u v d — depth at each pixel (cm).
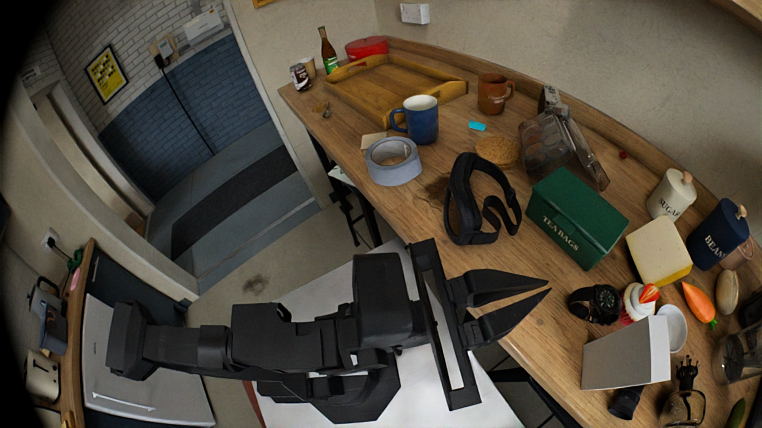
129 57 105.5
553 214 37.4
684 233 36.8
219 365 16.8
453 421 37.2
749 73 14.3
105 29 64.0
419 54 99.7
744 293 24.2
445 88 66.2
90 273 52.1
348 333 18.4
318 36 97.2
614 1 32.7
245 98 232.9
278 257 150.2
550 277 36.8
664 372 13.7
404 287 12.6
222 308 129.6
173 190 218.4
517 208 40.7
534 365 29.4
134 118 145.1
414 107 57.3
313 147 136.9
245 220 172.9
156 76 141.9
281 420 37.5
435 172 52.8
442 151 56.7
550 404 43.1
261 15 73.8
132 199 173.7
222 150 247.5
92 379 26.9
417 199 48.8
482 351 108.7
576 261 37.1
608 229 32.4
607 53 43.3
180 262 154.0
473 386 16.0
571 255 37.7
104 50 75.7
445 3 72.2
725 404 14.0
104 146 124.4
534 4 49.7
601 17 38.2
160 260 107.5
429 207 47.4
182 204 198.7
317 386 31.0
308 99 83.6
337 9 92.8
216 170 223.2
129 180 163.4
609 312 25.8
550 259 38.6
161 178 205.0
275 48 88.4
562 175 39.7
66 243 44.3
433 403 39.7
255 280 140.9
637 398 20.2
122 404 35.0
